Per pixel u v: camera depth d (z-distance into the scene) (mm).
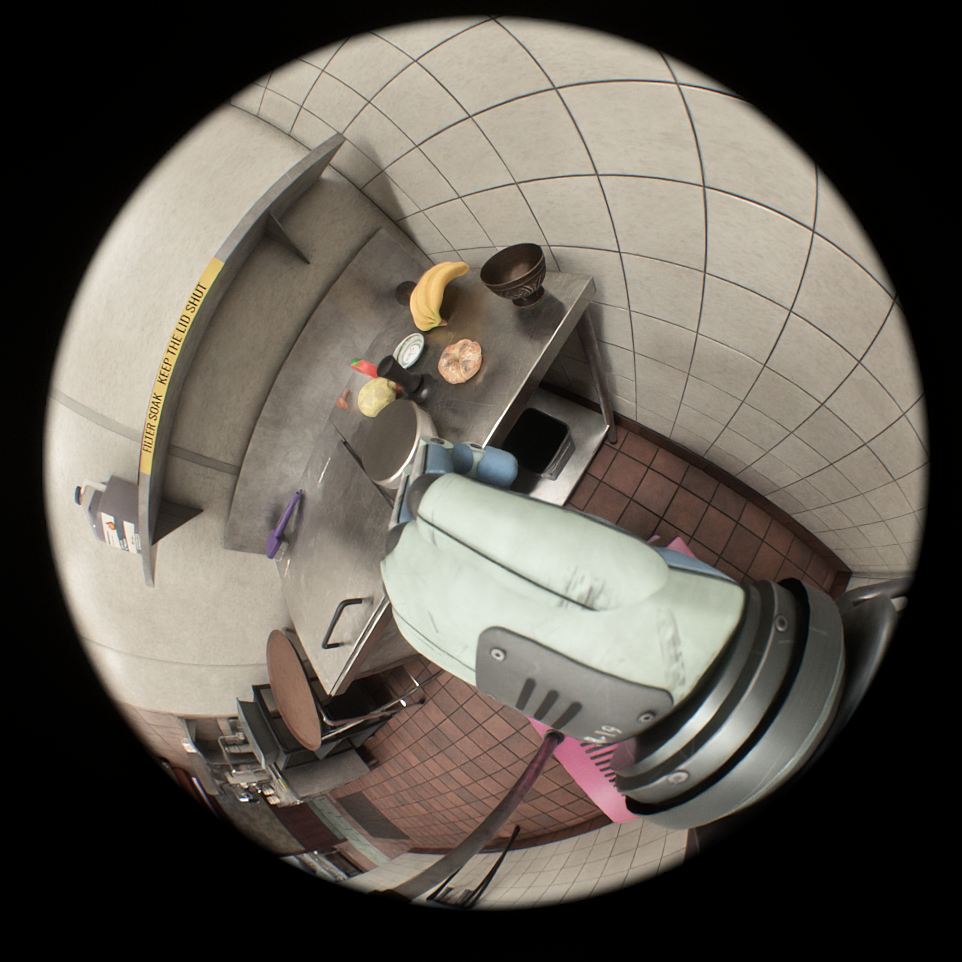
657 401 732
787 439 368
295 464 696
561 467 966
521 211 363
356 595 450
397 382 454
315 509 603
